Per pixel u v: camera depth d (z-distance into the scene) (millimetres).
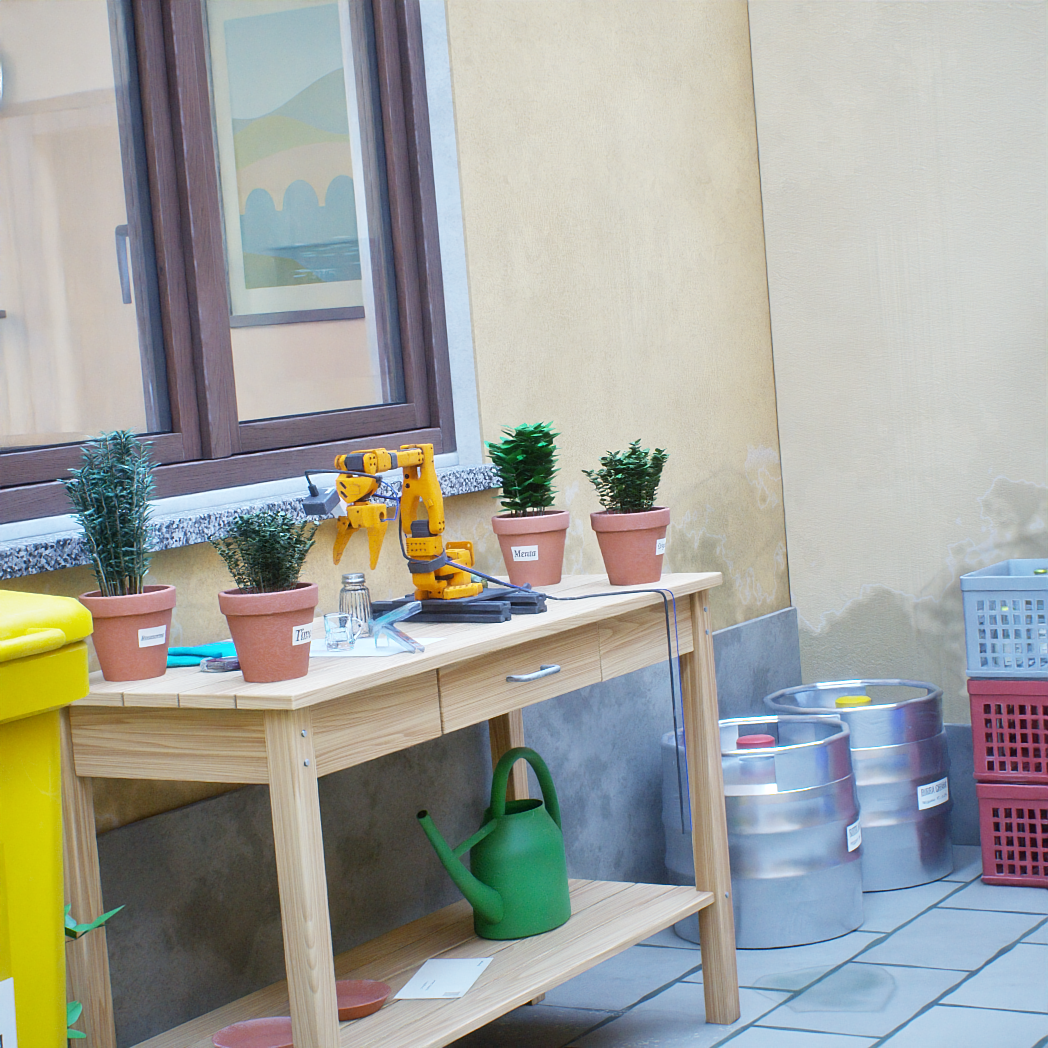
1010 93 5208
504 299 4611
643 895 4244
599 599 3952
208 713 3285
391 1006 3673
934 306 5357
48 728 2235
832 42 5412
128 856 3643
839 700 5241
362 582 3694
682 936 4838
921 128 5325
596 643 3897
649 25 5124
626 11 5040
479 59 4556
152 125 3879
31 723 2214
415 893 4282
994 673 5008
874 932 4778
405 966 3895
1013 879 5038
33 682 2179
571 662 3830
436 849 3858
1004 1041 4023
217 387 3969
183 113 3912
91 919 3454
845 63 5402
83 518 3448
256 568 3302
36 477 3633
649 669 5022
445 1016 3593
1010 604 4976
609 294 4953
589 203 4892
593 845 4812
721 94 5400
